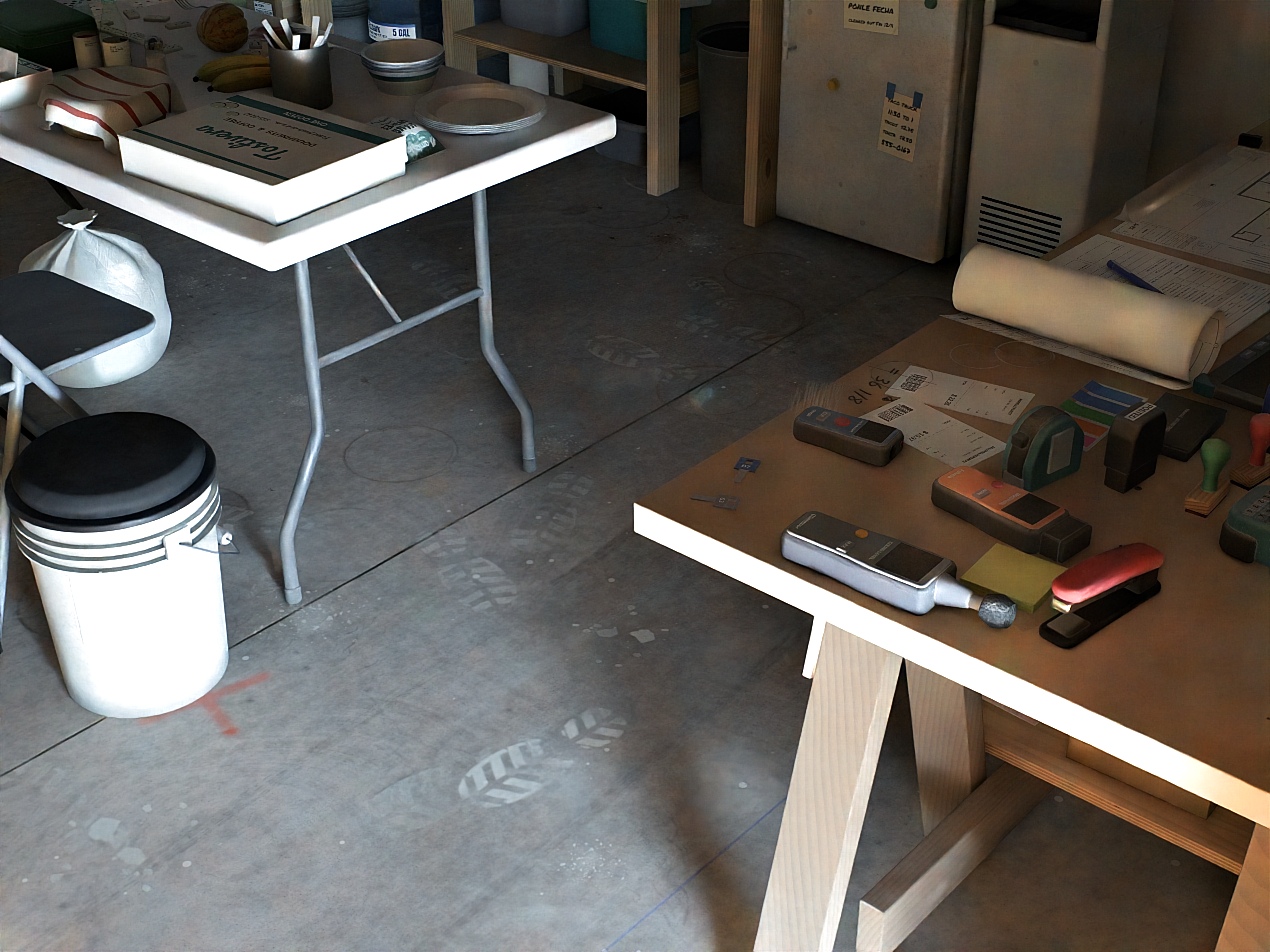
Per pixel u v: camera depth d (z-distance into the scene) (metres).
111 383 3.676
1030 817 2.515
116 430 2.677
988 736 2.379
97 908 2.369
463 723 2.709
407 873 2.424
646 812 2.529
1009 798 2.318
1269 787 1.375
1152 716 1.453
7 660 2.857
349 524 3.214
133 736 2.686
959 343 2.060
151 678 2.688
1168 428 1.846
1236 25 3.956
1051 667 1.512
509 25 4.942
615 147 4.833
